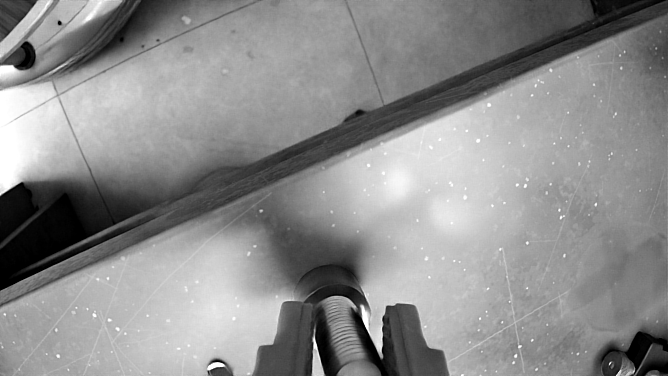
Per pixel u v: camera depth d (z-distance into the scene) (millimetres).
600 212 246
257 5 999
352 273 230
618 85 234
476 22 1075
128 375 224
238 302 225
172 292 219
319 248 226
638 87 237
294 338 162
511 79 227
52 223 893
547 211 241
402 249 232
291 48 1027
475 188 232
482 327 248
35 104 962
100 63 970
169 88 1003
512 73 234
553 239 245
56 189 1003
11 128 962
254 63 1021
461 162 228
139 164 1023
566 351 261
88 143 997
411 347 157
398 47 1060
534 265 246
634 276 259
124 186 1026
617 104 236
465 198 232
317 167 219
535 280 247
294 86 1043
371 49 1052
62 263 235
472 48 1085
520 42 1100
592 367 267
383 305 236
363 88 1066
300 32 1023
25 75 772
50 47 765
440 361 150
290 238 223
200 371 229
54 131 980
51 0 537
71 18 760
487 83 234
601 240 249
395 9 1043
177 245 215
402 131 222
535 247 244
